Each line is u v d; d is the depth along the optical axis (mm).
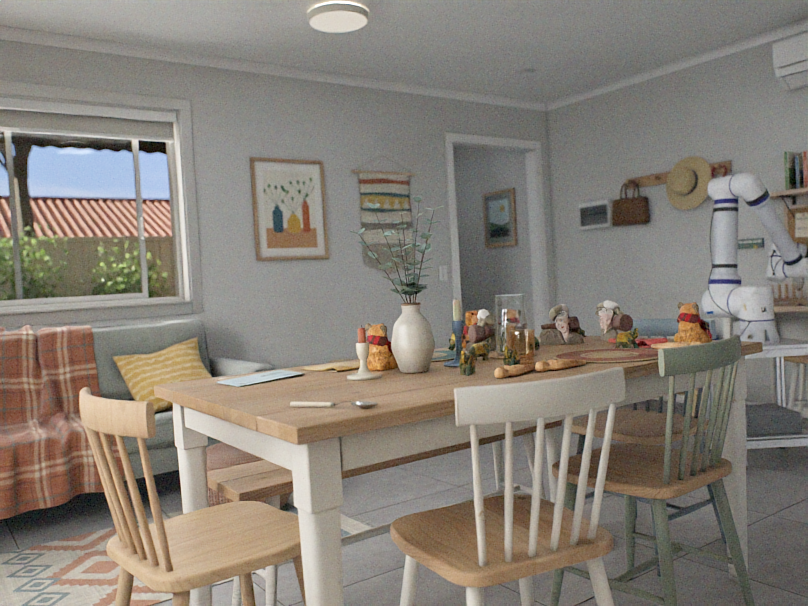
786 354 3391
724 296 3666
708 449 1871
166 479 3861
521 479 3470
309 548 1347
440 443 1516
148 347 3793
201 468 1972
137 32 3877
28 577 2579
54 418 3320
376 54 4485
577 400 1339
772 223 3667
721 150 4822
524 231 6392
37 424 3198
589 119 5718
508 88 5482
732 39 4600
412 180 5250
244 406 1541
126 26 3782
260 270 4543
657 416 2614
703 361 1762
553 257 6111
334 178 4866
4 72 3723
